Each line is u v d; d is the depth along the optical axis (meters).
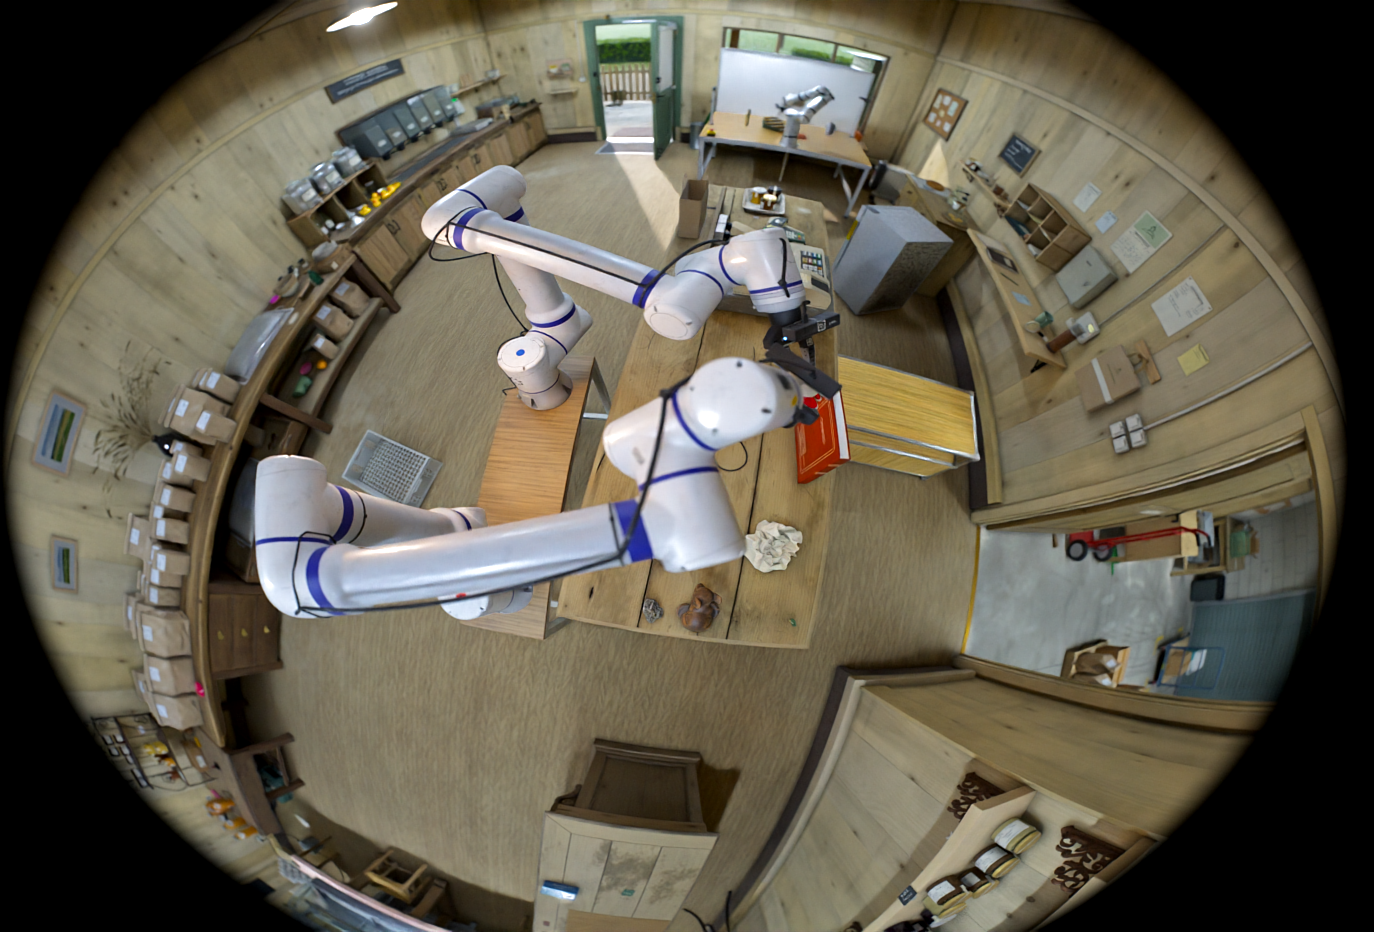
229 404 1.370
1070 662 1.493
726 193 1.647
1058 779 0.300
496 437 1.286
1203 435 0.499
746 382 0.365
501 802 1.311
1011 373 1.761
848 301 2.468
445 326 2.417
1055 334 1.362
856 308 2.426
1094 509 1.130
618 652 1.728
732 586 1.004
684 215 1.348
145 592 0.677
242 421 1.332
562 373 1.300
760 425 0.370
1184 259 0.402
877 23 1.103
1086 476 1.140
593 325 2.397
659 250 2.678
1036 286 1.454
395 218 2.141
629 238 2.737
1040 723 0.674
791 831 1.092
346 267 1.771
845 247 2.170
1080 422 1.208
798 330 0.586
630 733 1.559
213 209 0.765
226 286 1.225
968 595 1.806
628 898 0.570
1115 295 0.886
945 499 2.017
